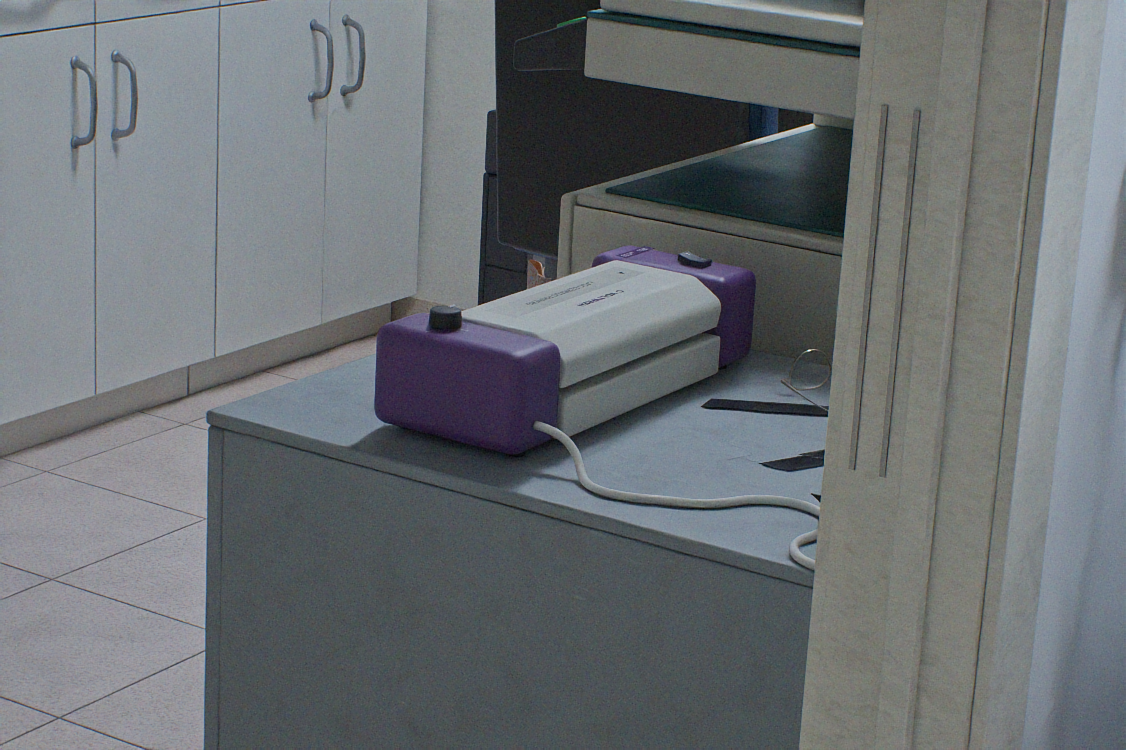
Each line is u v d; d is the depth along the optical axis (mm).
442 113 4744
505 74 3169
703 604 1767
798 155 2617
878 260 1449
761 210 2353
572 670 1843
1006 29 1376
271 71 4336
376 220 4688
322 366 4630
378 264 4722
